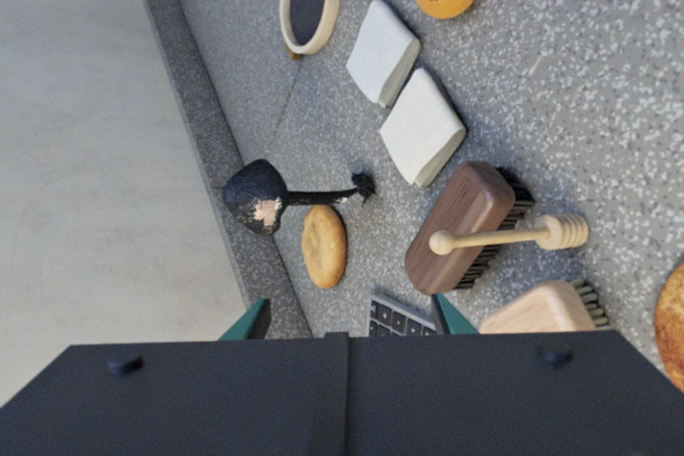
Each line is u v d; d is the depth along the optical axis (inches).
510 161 14.77
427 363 3.91
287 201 17.13
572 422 3.18
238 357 4.11
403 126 17.31
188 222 27.43
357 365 3.92
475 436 3.09
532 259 14.32
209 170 29.26
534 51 13.94
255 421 3.31
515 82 14.49
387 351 4.11
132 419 3.38
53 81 30.42
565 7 13.13
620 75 12.06
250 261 26.25
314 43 22.34
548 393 3.48
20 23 32.59
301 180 24.98
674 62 11.10
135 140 29.79
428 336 4.32
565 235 12.53
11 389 19.47
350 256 21.79
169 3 38.72
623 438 3.02
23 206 24.52
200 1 35.54
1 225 23.51
